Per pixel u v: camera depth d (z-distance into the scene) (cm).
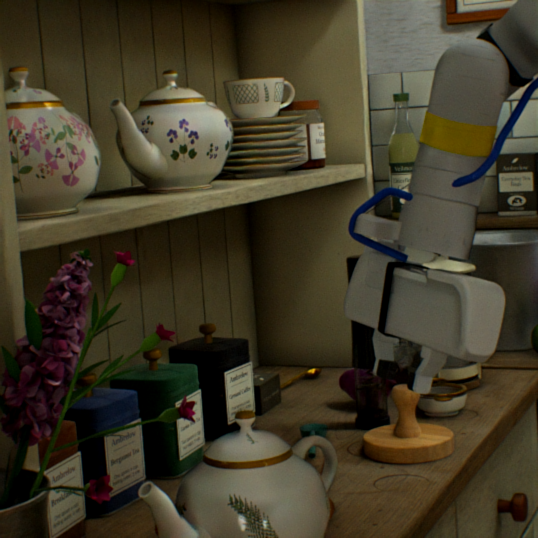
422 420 158.5
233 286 191.3
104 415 127.2
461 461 139.3
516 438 170.6
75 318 97.9
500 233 213.1
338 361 194.5
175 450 139.8
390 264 115.3
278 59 191.4
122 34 160.7
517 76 112.1
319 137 179.4
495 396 168.9
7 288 102.1
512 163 239.8
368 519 121.6
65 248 147.5
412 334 113.0
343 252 191.5
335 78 188.0
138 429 132.7
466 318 106.5
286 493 104.6
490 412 160.4
